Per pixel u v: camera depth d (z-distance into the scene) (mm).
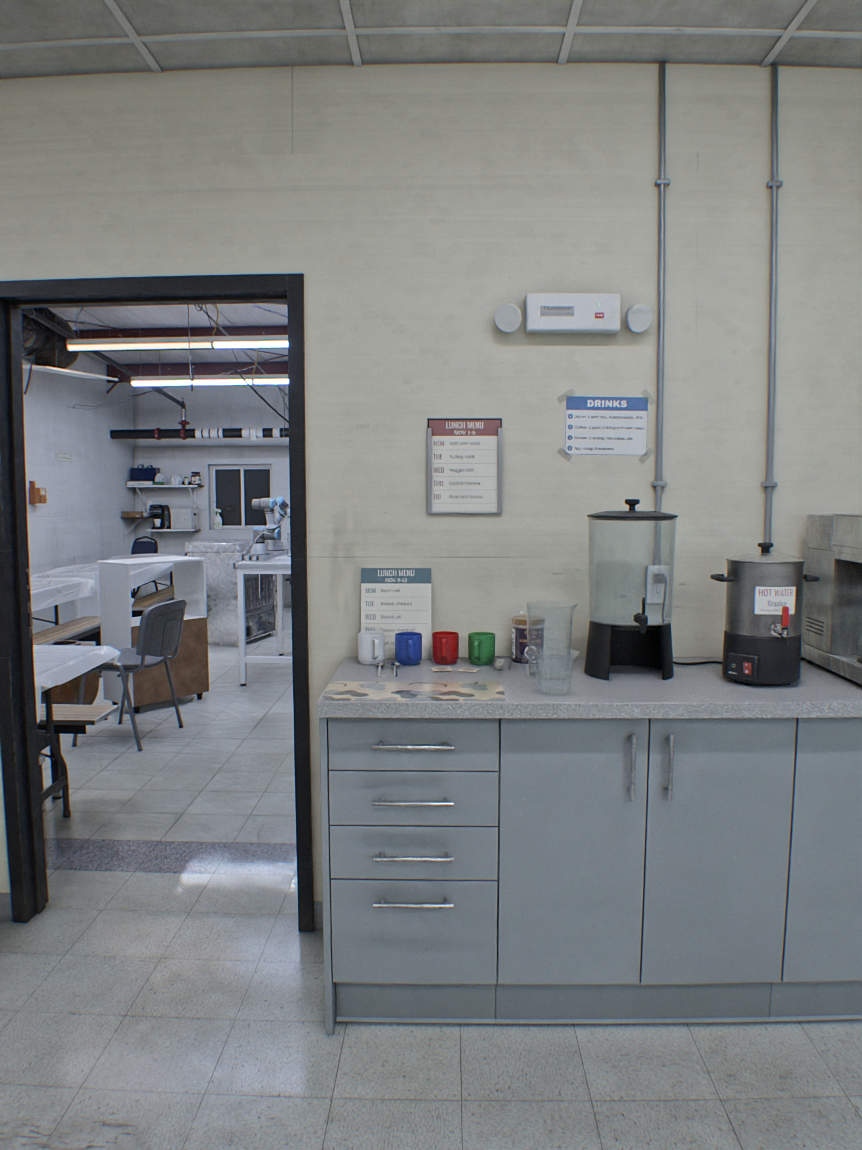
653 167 2548
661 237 2547
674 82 2523
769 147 2534
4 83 2567
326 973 2219
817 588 2488
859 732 2127
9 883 2809
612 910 2185
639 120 2536
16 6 2167
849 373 2591
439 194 2571
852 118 2519
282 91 2552
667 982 2200
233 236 2596
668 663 2358
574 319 2533
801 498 2631
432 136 2555
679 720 2134
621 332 2597
